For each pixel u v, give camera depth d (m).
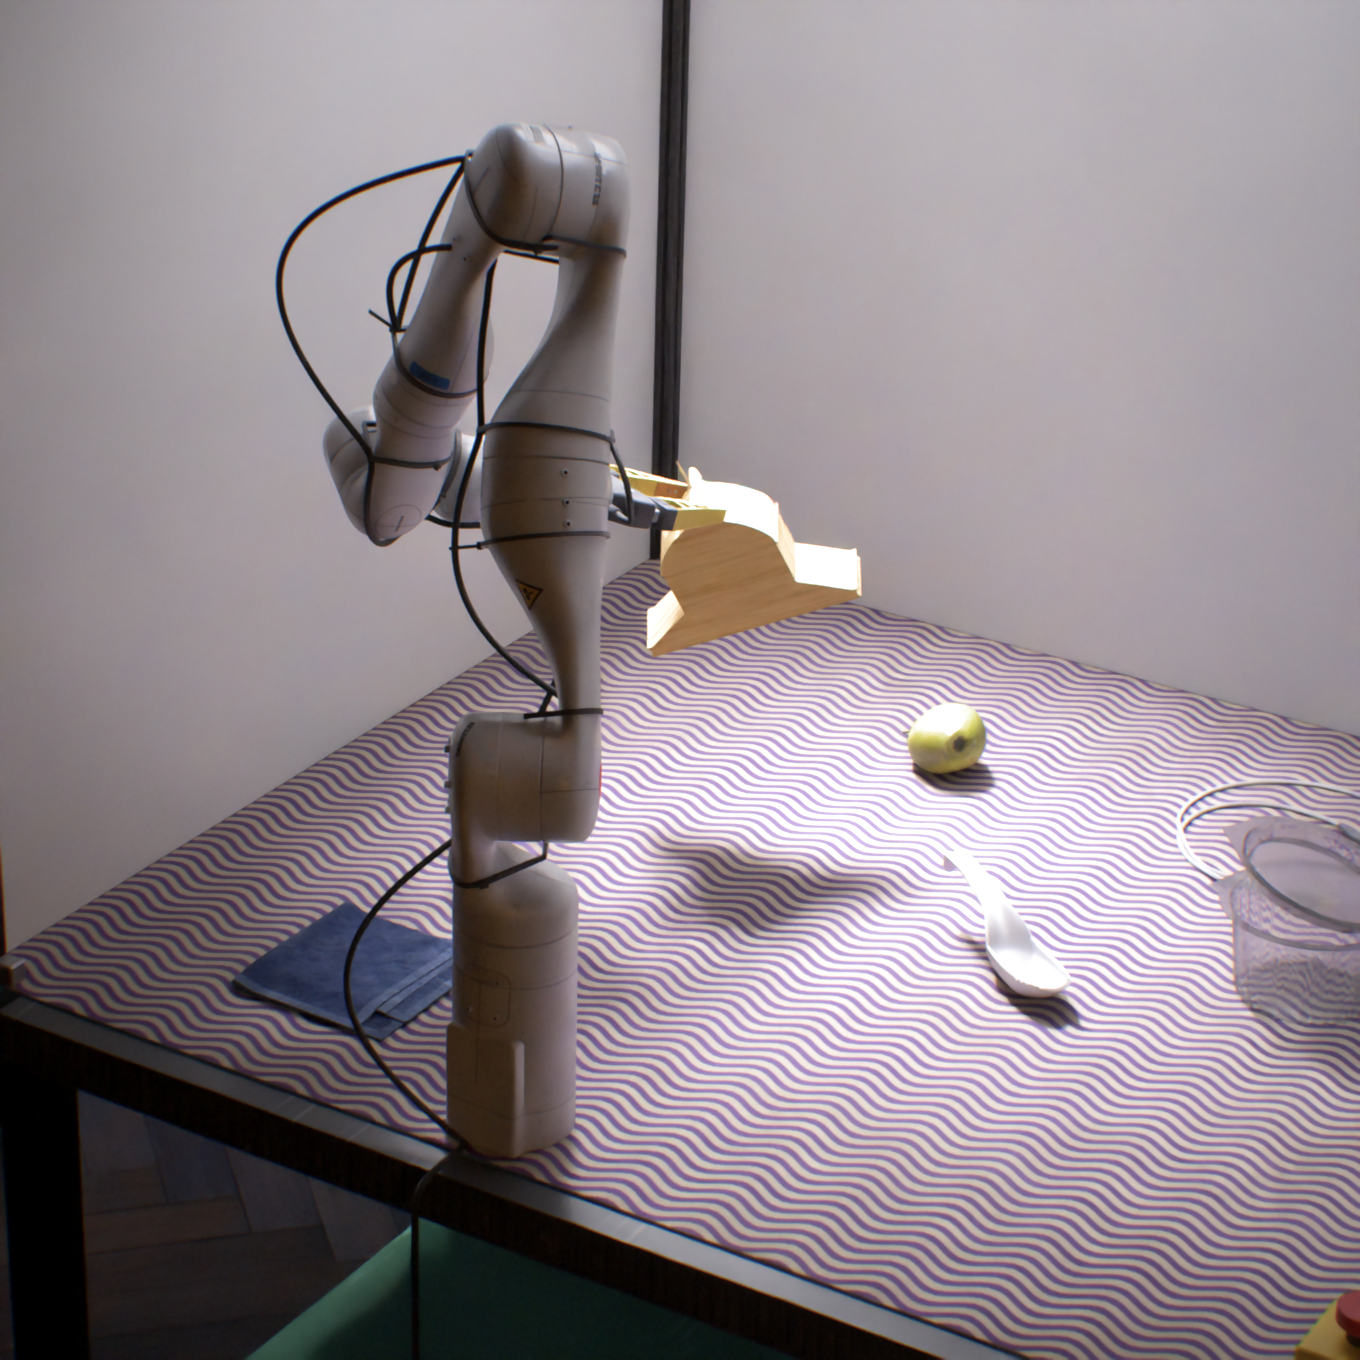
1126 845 3.233
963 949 3.059
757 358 3.645
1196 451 3.425
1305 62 3.236
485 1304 3.546
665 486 3.113
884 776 3.343
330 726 3.345
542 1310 3.539
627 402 3.663
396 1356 3.466
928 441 3.575
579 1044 2.907
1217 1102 2.852
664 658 3.560
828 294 3.576
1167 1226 2.695
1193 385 3.403
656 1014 2.952
